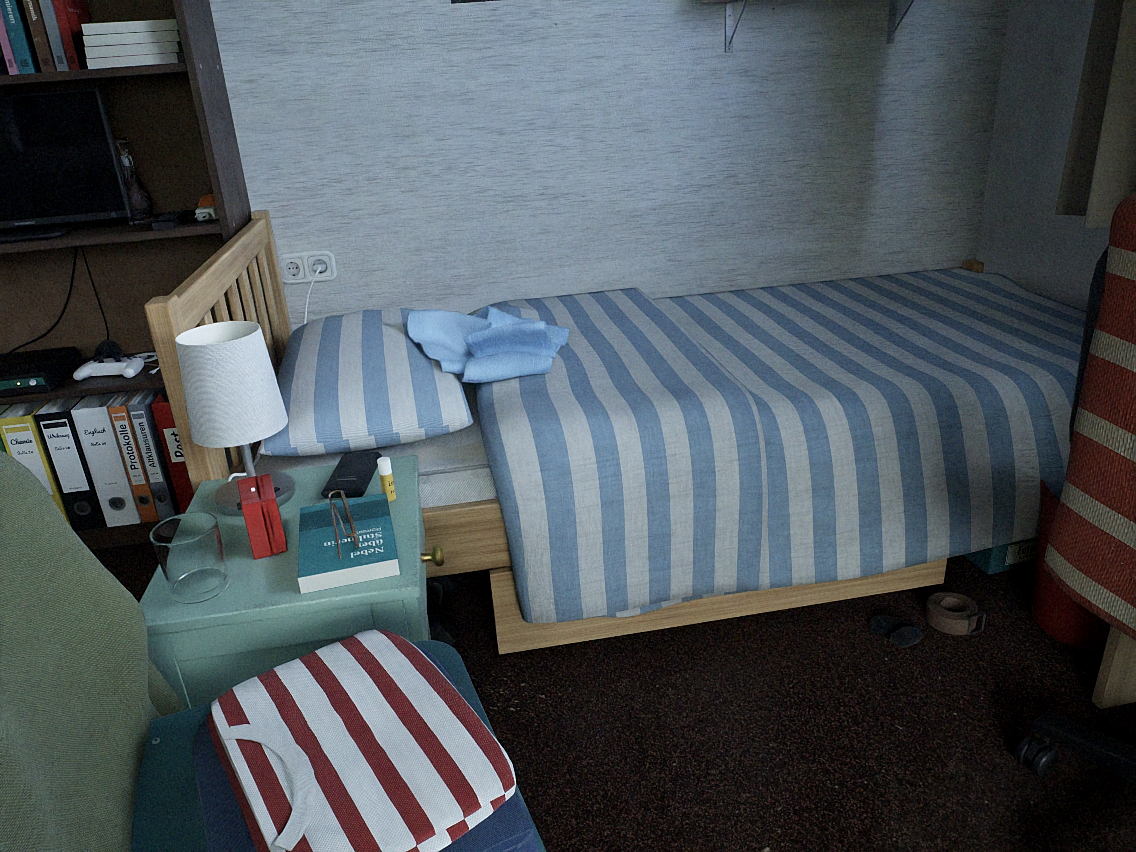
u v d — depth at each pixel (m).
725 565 1.501
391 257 2.226
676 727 1.437
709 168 2.279
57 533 0.754
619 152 2.221
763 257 2.405
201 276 1.460
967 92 2.318
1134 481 0.841
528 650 1.652
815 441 1.512
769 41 2.175
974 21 2.245
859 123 2.301
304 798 0.693
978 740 1.367
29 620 0.693
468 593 1.845
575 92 2.143
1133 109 1.584
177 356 1.274
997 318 1.955
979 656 1.555
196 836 0.744
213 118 1.826
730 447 1.454
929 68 2.274
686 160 2.259
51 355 2.019
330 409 1.482
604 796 1.310
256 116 2.037
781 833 1.227
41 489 0.753
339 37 2.001
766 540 1.490
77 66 1.773
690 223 2.329
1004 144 2.334
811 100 2.254
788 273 2.438
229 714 0.796
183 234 1.847
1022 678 1.493
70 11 1.758
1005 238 2.380
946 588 1.756
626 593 1.478
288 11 1.961
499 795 0.701
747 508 1.471
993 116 2.358
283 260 2.167
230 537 1.179
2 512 0.676
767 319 2.052
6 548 0.670
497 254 2.271
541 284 2.325
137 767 0.817
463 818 0.681
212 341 1.236
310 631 1.041
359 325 1.845
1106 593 0.894
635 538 1.450
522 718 1.479
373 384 1.545
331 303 2.246
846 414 1.531
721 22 2.137
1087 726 1.378
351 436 1.474
